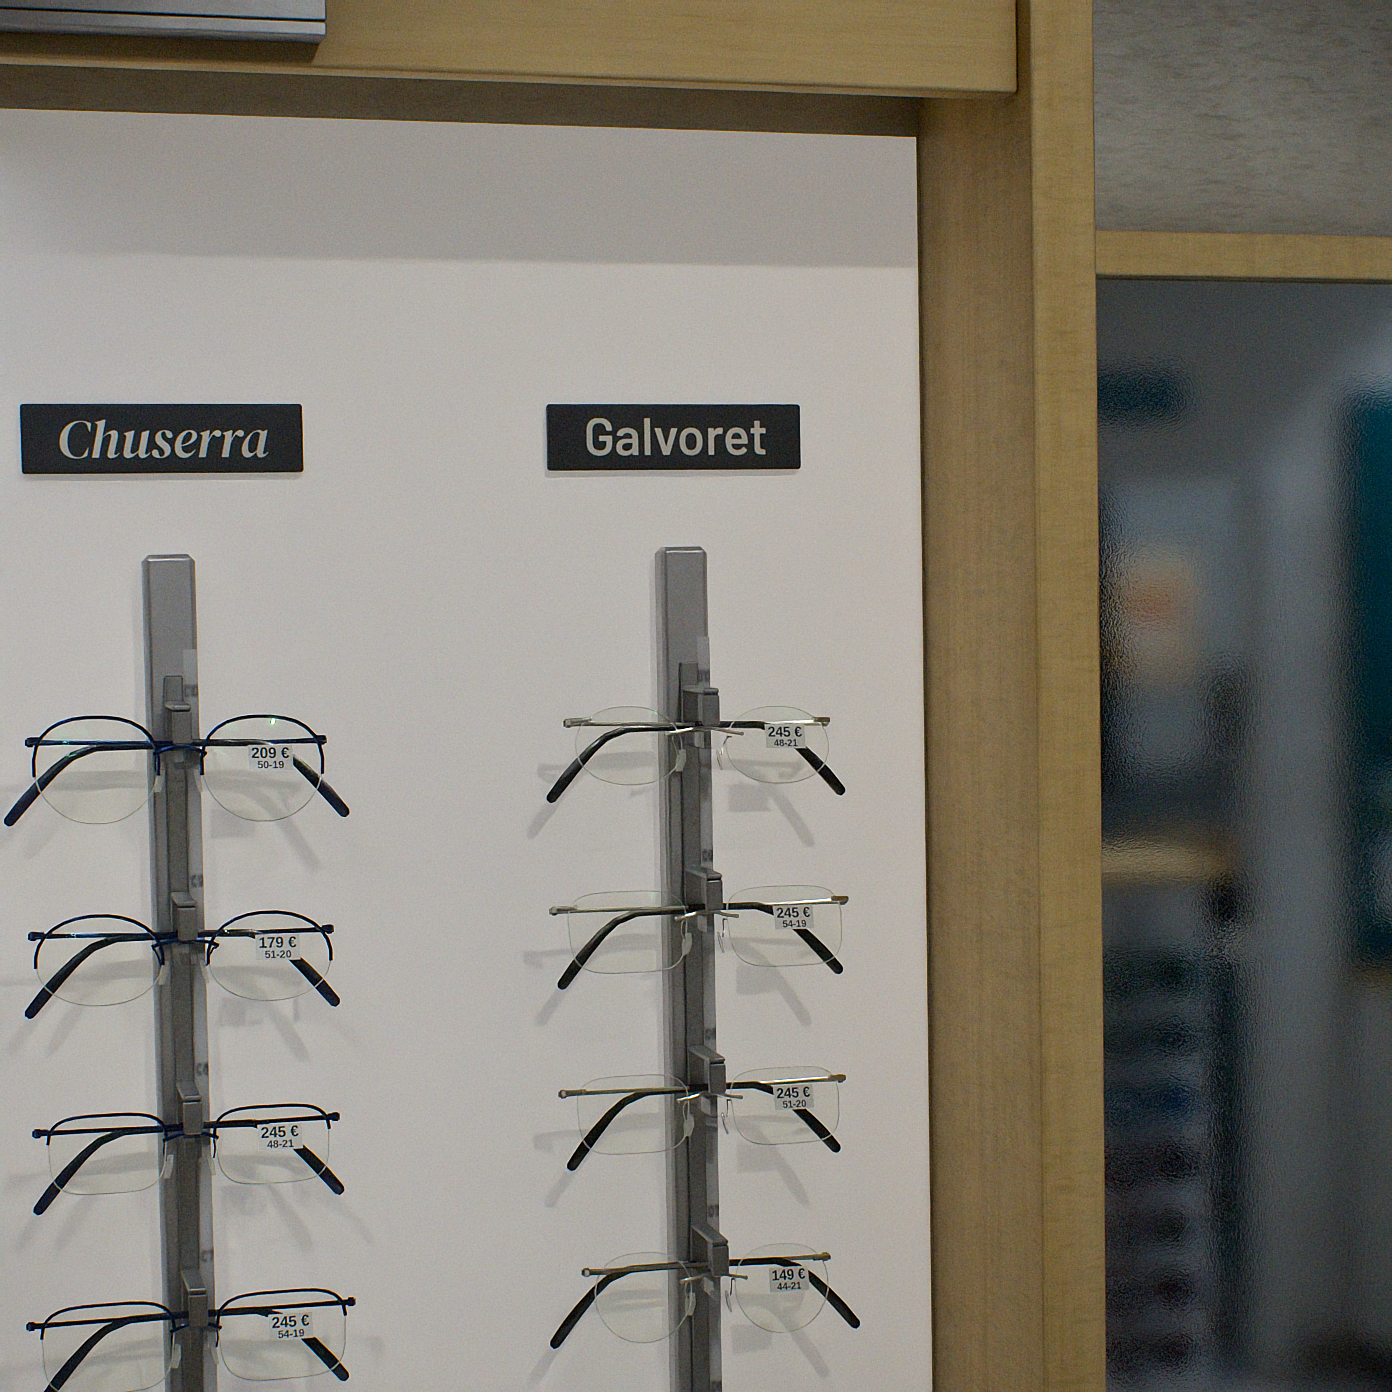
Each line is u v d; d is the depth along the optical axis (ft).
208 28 3.318
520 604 3.910
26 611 3.707
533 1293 3.961
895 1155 4.119
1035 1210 3.758
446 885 3.896
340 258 3.812
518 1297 3.954
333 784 3.842
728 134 3.970
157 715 3.709
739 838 4.023
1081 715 3.716
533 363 3.900
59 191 3.695
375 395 3.835
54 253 3.697
